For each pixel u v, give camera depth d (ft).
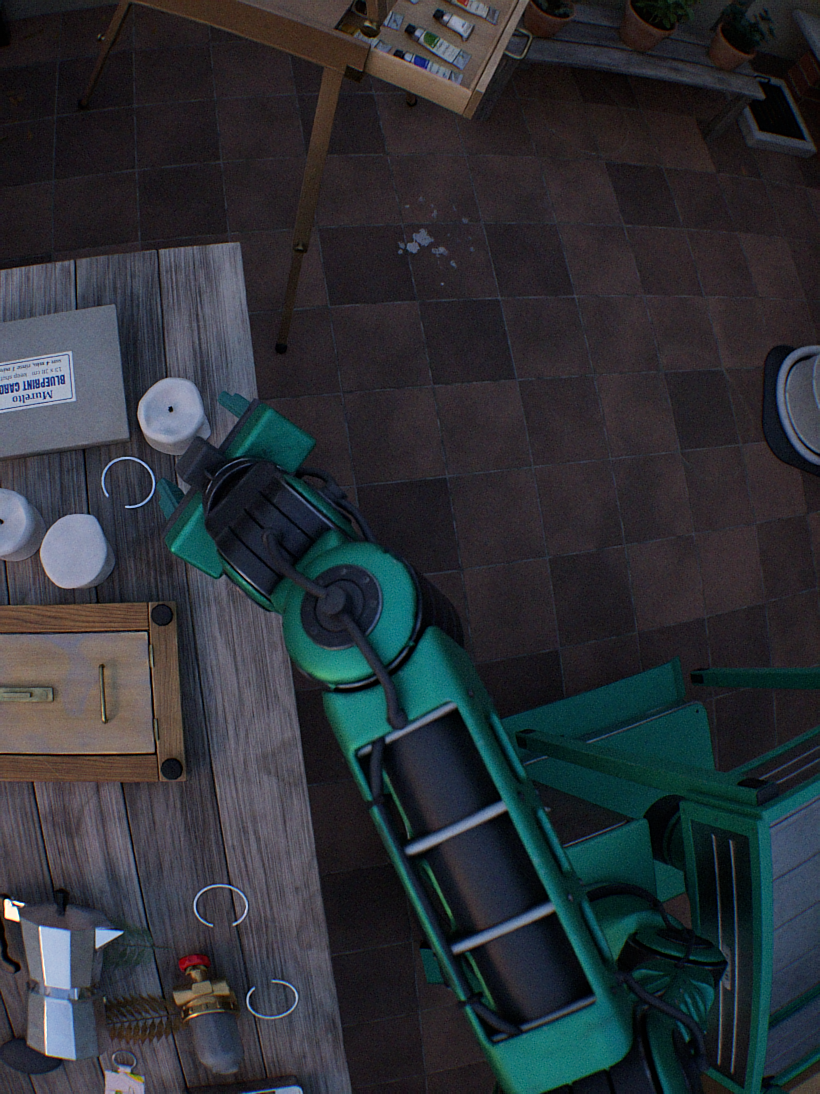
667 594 5.773
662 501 5.897
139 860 2.807
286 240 5.910
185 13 3.561
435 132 6.241
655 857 4.084
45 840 2.779
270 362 5.731
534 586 5.666
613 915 2.493
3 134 5.834
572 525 5.776
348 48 3.417
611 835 2.882
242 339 3.196
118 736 2.797
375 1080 4.875
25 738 2.755
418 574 1.407
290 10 3.375
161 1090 2.611
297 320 5.808
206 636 2.986
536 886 1.182
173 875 2.810
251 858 2.856
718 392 6.130
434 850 1.253
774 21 6.482
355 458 5.679
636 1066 0.918
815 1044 2.170
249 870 2.846
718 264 6.368
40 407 2.936
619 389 6.012
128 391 3.110
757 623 5.827
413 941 5.131
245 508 1.653
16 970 2.546
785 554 5.962
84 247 5.734
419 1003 5.040
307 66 6.232
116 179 5.857
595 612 5.684
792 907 2.691
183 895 2.800
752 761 2.804
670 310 6.206
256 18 3.432
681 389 6.086
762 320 6.329
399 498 5.665
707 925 2.560
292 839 2.886
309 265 5.894
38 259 5.680
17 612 2.825
